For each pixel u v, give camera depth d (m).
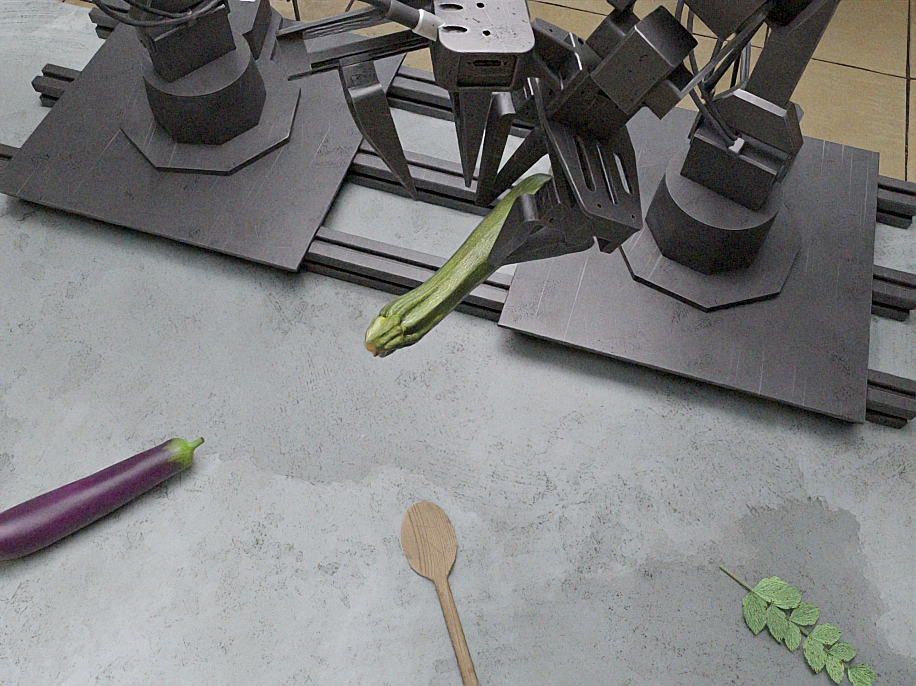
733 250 0.848
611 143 0.461
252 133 0.968
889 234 0.985
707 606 0.754
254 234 0.903
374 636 0.734
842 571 0.774
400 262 0.904
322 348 0.884
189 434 0.829
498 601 0.752
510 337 0.897
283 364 0.873
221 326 0.895
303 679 0.714
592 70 0.418
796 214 0.937
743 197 0.826
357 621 0.740
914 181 2.061
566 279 0.882
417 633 0.736
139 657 0.720
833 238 0.920
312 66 0.473
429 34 0.386
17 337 0.882
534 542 0.781
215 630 0.733
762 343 0.847
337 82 1.028
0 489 0.795
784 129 0.758
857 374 0.831
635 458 0.828
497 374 0.873
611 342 0.843
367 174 0.991
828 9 0.688
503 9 0.398
